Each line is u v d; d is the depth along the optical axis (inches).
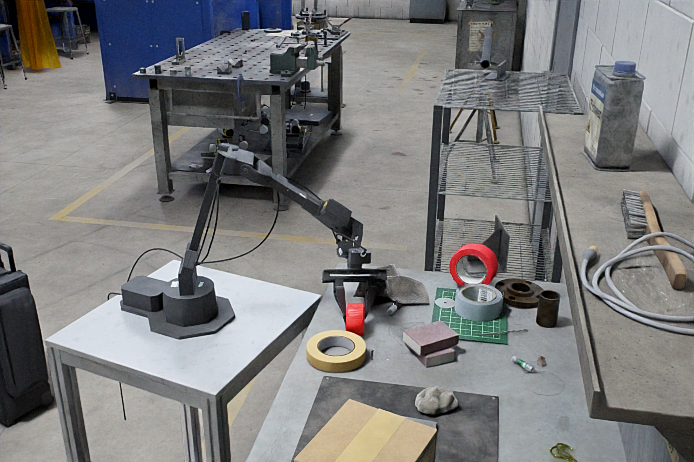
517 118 273.63
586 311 32.98
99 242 169.53
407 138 248.70
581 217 43.14
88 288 148.93
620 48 75.74
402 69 357.22
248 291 76.00
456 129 259.34
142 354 65.13
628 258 38.06
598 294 33.75
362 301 72.07
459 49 299.31
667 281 35.71
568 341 65.58
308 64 177.50
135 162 223.31
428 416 55.47
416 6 498.19
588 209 44.31
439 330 63.44
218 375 62.25
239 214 185.65
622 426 53.44
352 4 523.59
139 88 290.72
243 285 77.21
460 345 64.87
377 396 57.72
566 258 37.30
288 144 206.99
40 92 307.69
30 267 157.51
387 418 43.40
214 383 61.20
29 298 104.05
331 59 241.91
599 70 50.73
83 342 66.88
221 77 175.76
